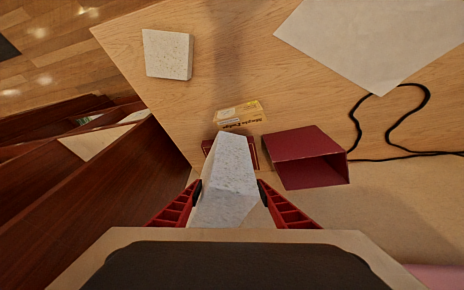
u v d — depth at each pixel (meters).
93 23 1.079
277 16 0.276
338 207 0.368
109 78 1.305
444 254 0.261
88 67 1.263
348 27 0.277
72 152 0.591
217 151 0.158
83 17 1.063
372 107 0.361
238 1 0.268
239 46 0.308
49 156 0.525
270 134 0.417
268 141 0.391
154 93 0.380
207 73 0.343
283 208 0.098
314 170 0.401
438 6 0.253
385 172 0.419
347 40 0.288
